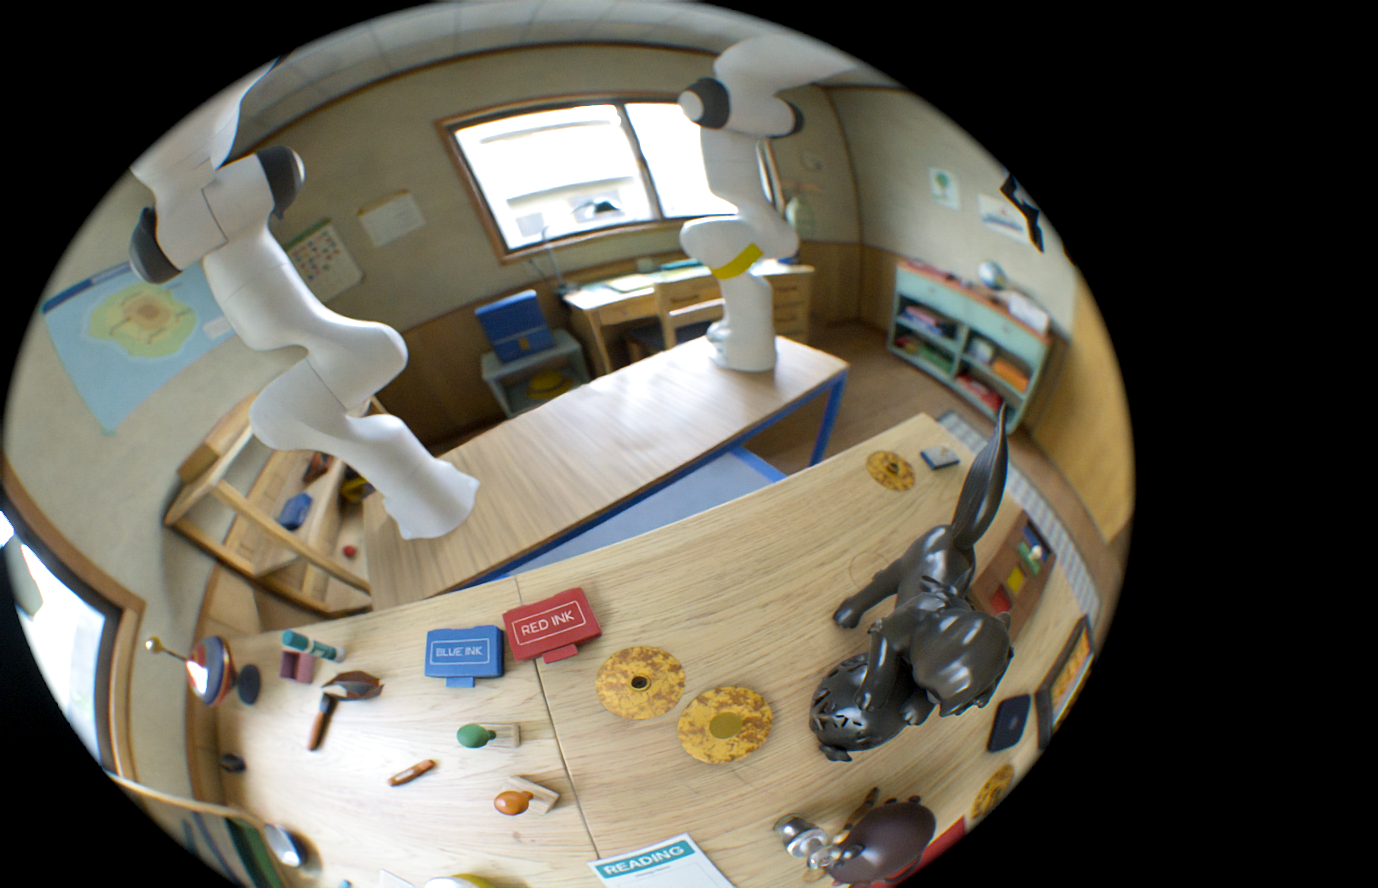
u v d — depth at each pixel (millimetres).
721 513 407
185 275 441
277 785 206
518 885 116
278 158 100
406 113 580
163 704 189
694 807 173
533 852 158
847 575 293
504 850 161
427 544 569
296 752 263
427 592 494
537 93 625
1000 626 64
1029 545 155
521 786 216
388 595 508
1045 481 537
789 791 153
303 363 334
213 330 635
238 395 762
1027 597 122
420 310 1482
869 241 1324
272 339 275
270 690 352
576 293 1379
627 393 732
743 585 333
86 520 178
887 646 152
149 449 397
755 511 393
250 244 182
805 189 1102
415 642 385
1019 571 155
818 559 321
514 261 1398
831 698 167
